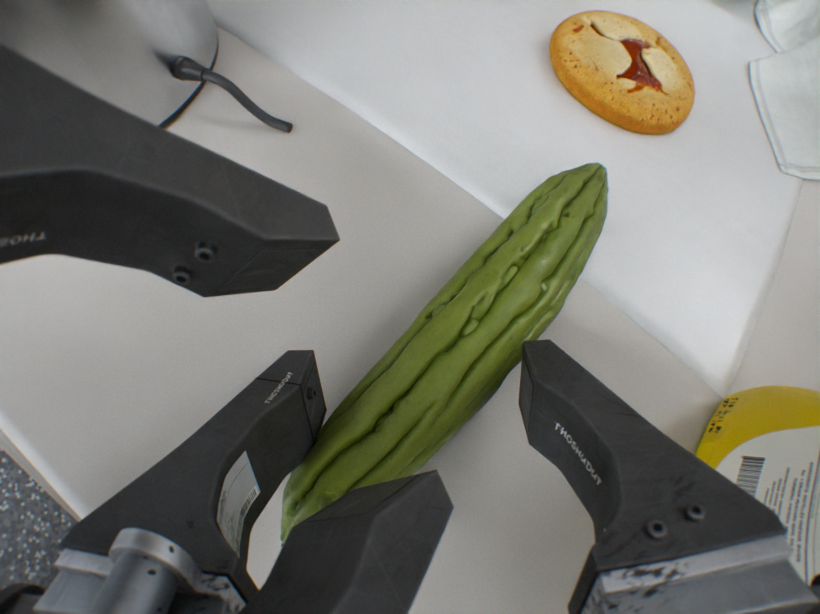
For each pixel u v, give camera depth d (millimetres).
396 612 62
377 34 212
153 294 165
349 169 187
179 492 87
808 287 190
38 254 64
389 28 214
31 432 144
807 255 196
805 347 180
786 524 102
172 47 161
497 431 160
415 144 193
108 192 59
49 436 145
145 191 62
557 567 147
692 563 65
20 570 135
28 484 145
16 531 139
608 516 88
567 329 174
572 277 152
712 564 64
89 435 147
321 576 65
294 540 78
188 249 77
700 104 218
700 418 166
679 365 173
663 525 71
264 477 113
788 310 185
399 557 68
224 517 89
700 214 195
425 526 76
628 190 195
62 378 152
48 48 119
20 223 53
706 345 176
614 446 93
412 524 74
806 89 224
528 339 139
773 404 130
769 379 174
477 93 204
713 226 194
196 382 157
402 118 197
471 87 205
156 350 159
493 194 188
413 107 199
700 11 248
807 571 91
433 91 203
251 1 216
